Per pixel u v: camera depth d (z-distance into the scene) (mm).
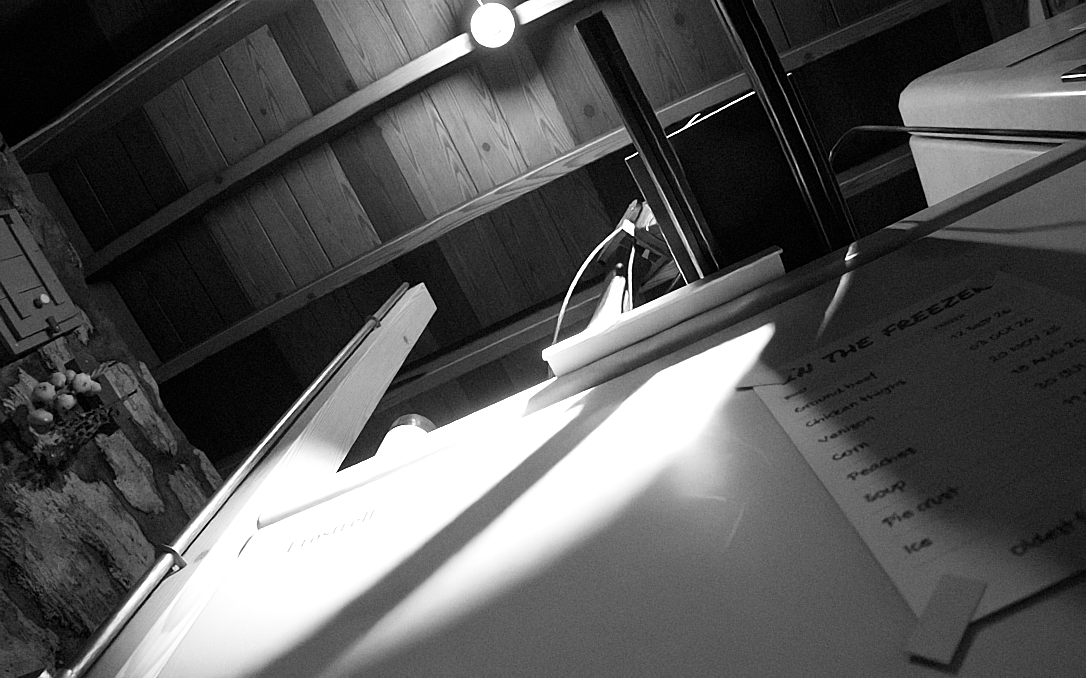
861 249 611
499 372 2234
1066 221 470
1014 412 317
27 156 1776
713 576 325
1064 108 743
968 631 225
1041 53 887
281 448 924
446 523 512
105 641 527
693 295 650
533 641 341
